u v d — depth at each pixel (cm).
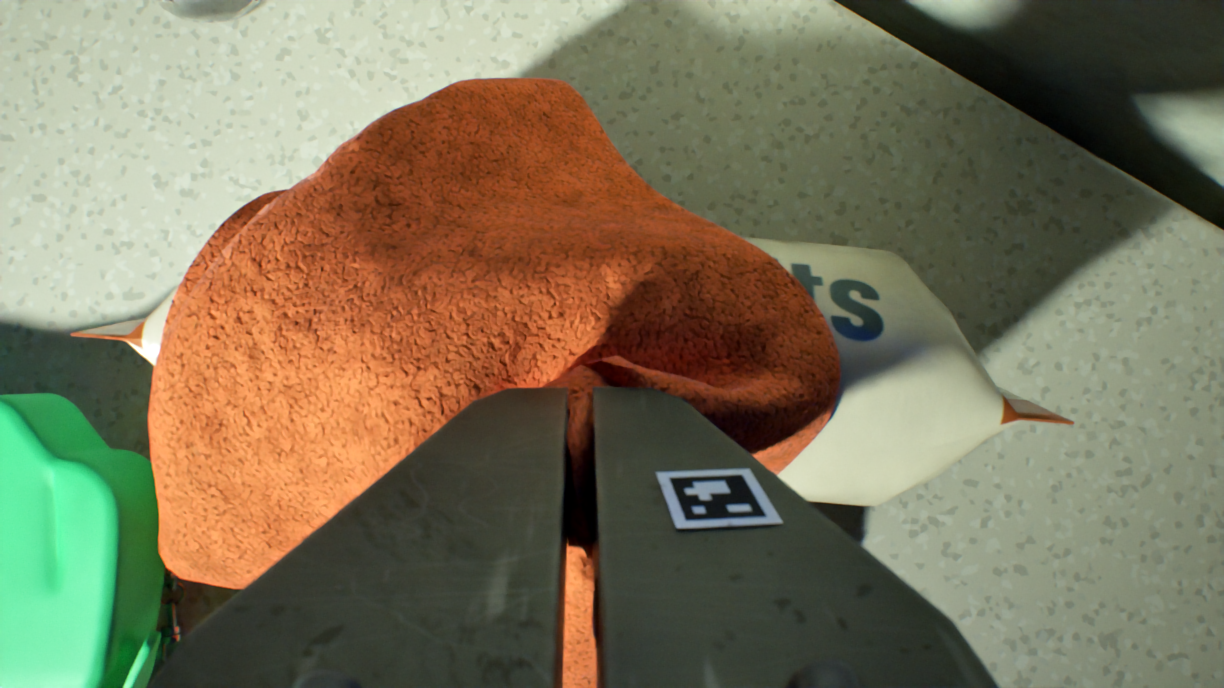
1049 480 20.1
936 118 21.1
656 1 21.5
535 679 6.0
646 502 8.7
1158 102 20.8
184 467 14.0
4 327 20.7
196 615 19.9
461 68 21.3
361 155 14.9
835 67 21.3
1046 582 19.8
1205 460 20.1
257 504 14.2
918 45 24.5
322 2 21.6
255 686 5.9
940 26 23.1
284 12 21.6
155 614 18.3
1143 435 20.2
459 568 7.4
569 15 21.5
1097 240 20.7
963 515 20.0
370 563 7.5
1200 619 19.7
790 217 20.9
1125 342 20.4
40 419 17.6
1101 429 20.2
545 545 7.8
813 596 7.1
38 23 21.6
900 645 6.5
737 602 7.0
